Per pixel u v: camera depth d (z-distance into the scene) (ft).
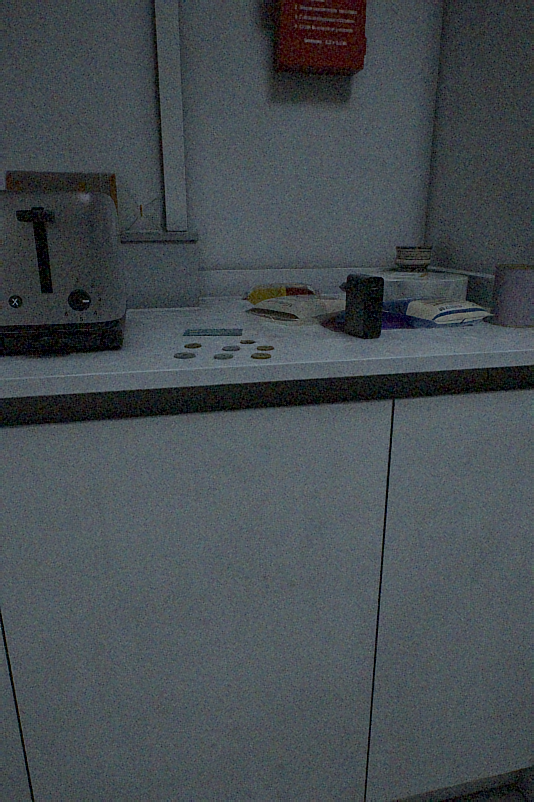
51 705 2.366
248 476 2.255
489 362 2.278
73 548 2.175
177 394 2.258
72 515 2.133
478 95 3.441
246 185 3.805
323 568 2.476
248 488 2.271
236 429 2.182
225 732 2.630
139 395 2.223
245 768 2.728
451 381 2.533
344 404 2.260
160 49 3.380
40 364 2.054
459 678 2.881
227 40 3.519
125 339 2.508
